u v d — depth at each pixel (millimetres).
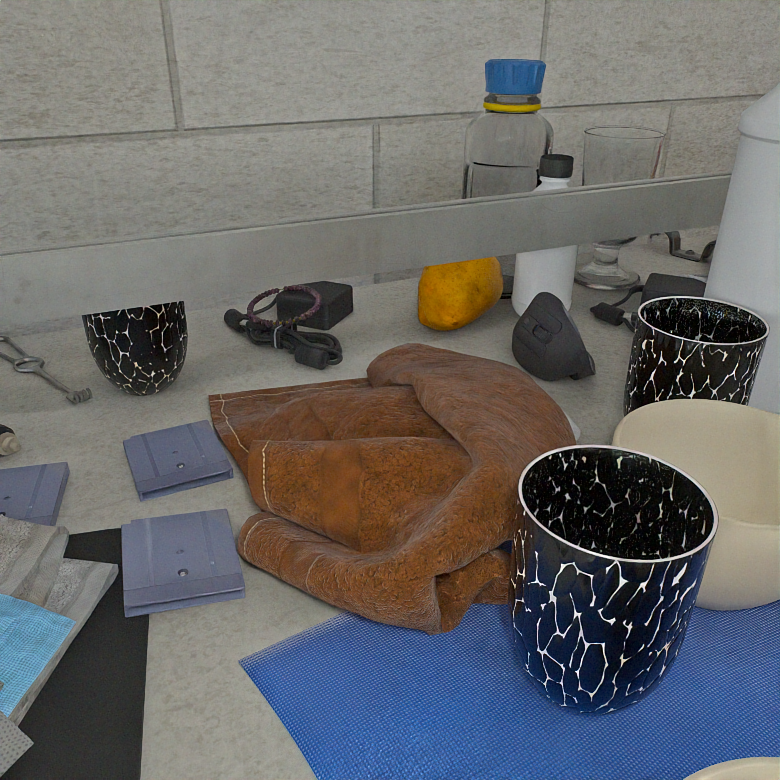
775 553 305
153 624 349
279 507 378
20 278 417
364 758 287
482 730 298
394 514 370
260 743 294
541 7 775
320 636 341
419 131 782
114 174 680
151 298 453
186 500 434
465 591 336
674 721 302
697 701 311
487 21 758
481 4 748
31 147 643
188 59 662
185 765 285
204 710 307
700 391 410
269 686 316
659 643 264
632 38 835
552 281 644
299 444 386
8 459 472
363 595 322
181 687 317
